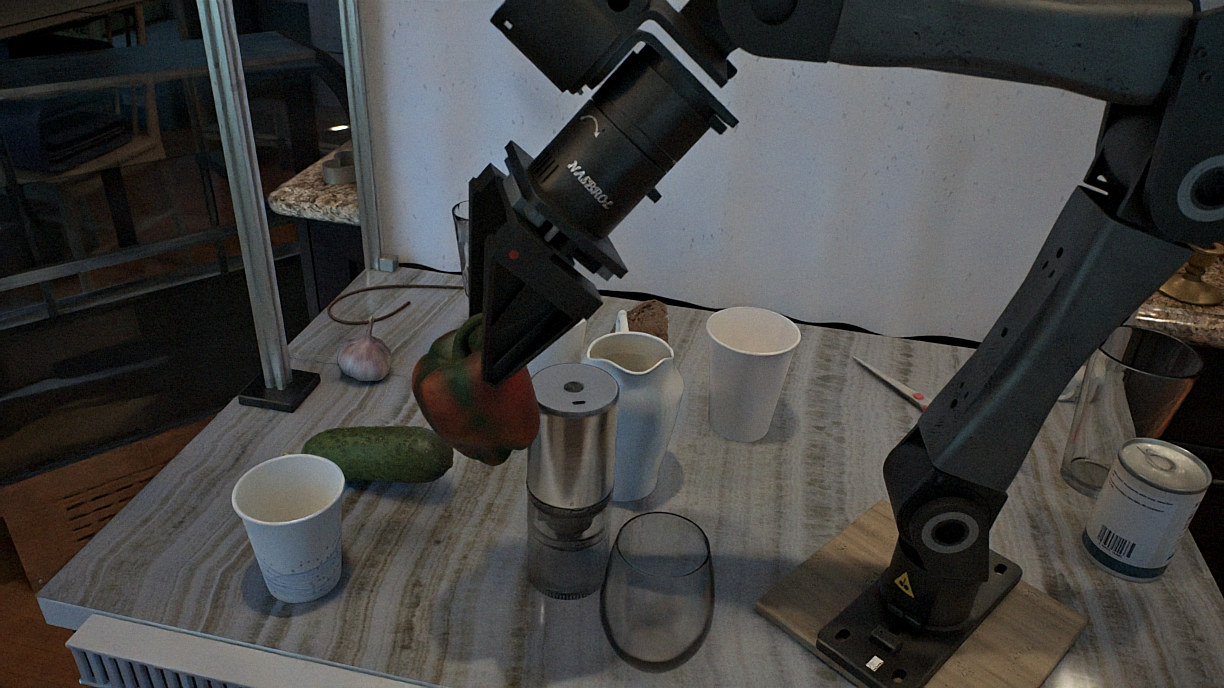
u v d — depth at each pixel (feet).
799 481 2.749
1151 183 1.547
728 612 2.288
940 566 2.032
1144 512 2.341
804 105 3.209
